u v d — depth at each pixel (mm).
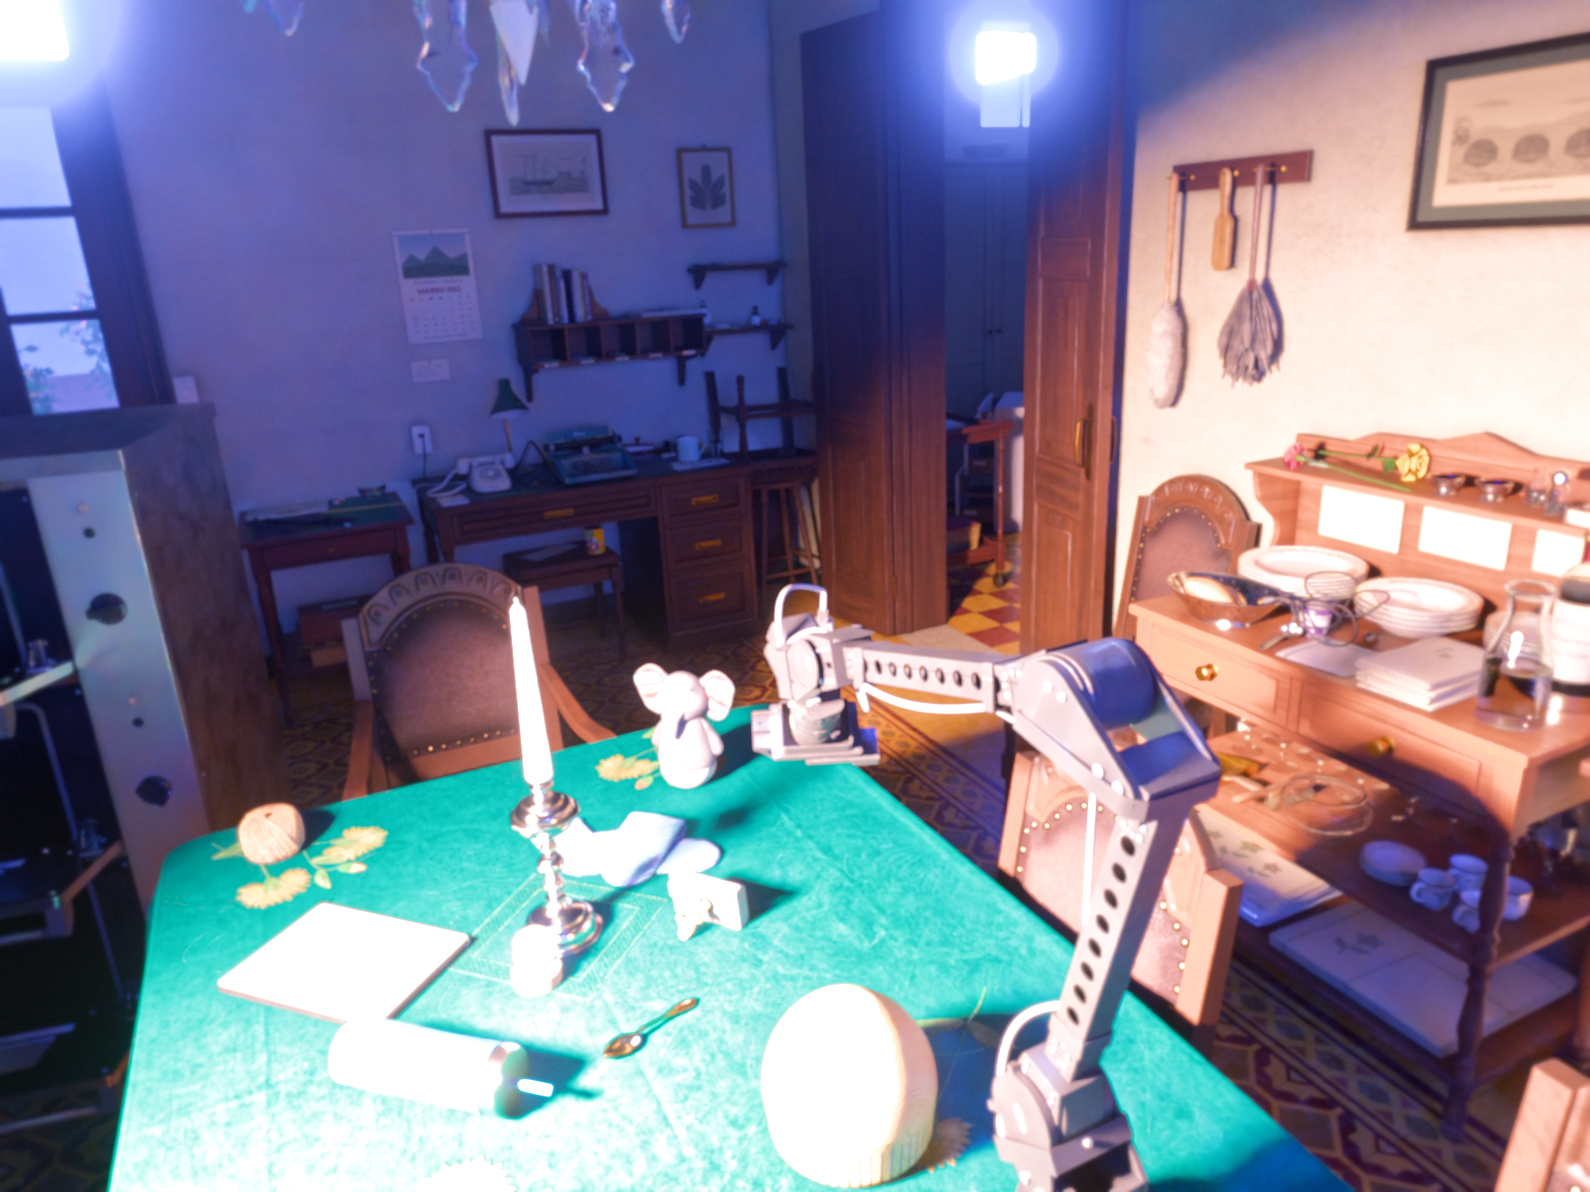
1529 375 2092
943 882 1541
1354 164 2344
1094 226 2930
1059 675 763
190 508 2227
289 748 3826
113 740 1999
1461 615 2132
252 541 3780
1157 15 2761
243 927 1521
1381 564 2413
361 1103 1192
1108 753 732
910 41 3939
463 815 1795
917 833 1667
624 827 1669
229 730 2302
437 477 4515
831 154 4202
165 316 4004
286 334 4191
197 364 4088
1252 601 2374
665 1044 1257
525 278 4521
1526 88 1995
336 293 4230
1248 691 2220
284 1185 1090
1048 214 3169
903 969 1364
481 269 4437
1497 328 2131
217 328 4086
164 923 1538
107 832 2068
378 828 1767
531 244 4496
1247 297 2530
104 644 1947
